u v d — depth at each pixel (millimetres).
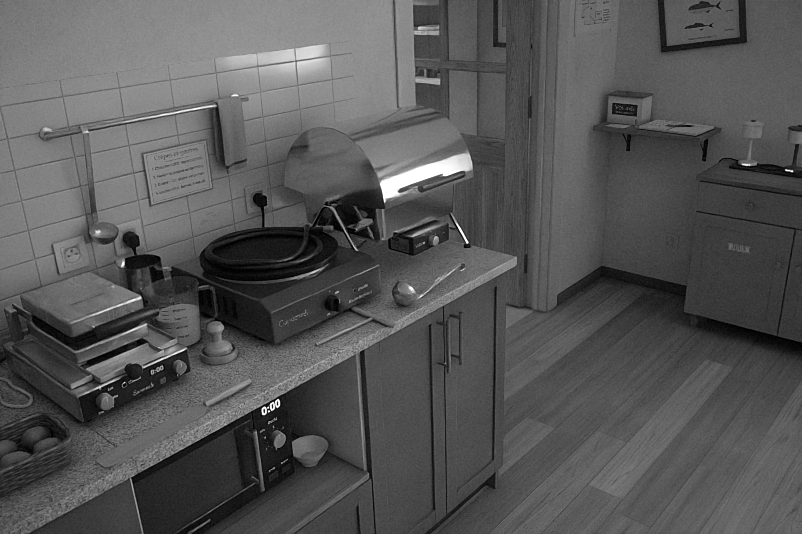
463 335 2215
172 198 2057
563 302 4065
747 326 3491
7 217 1730
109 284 1639
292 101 2313
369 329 1841
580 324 3809
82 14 1765
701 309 3620
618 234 4246
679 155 3868
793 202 3185
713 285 3538
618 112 3837
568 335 3701
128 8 1849
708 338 3616
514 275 3958
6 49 1652
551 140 3612
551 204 3734
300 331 1801
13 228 1746
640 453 2787
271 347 1770
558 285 4006
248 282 1823
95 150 1860
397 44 2611
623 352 3518
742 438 2847
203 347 1738
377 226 2042
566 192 3841
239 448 1806
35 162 1752
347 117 2511
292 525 1812
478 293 2212
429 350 2096
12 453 1316
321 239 2027
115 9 1824
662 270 4133
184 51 1996
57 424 1386
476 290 2200
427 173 2081
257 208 2291
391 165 1990
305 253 1930
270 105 2251
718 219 3428
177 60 1986
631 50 3864
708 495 2549
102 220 1917
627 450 2807
